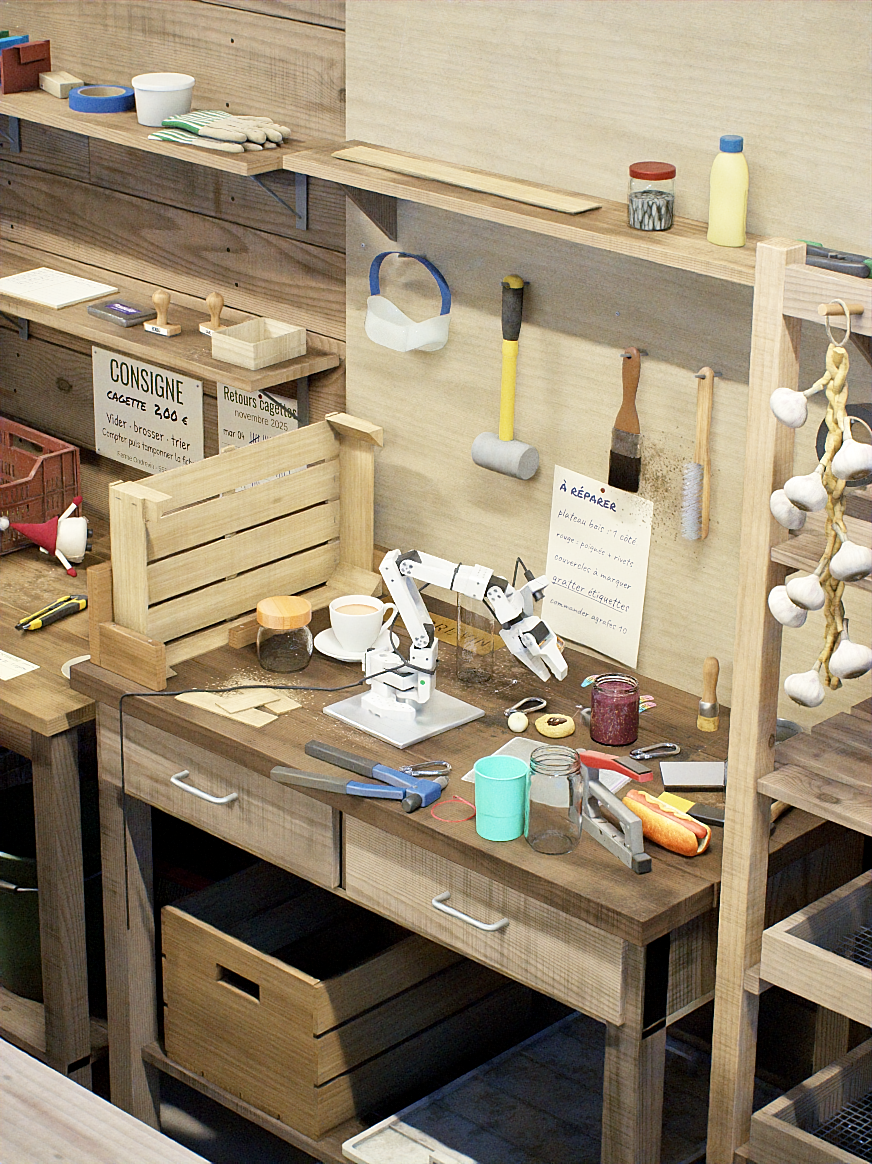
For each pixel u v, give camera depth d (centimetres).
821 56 382.9
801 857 390.1
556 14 413.8
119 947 455.8
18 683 456.9
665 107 404.3
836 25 379.8
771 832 387.6
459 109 432.6
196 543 445.4
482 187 418.5
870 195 383.5
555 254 426.9
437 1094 439.3
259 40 464.1
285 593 463.8
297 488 459.1
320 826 409.0
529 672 438.4
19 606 486.9
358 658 438.7
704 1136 430.5
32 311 492.3
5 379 539.1
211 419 499.3
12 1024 482.6
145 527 436.2
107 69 493.1
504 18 421.2
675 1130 431.4
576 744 414.5
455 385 449.7
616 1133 384.2
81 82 485.2
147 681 431.3
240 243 481.2
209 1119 479.4
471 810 394.3
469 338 444.6
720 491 416.8
